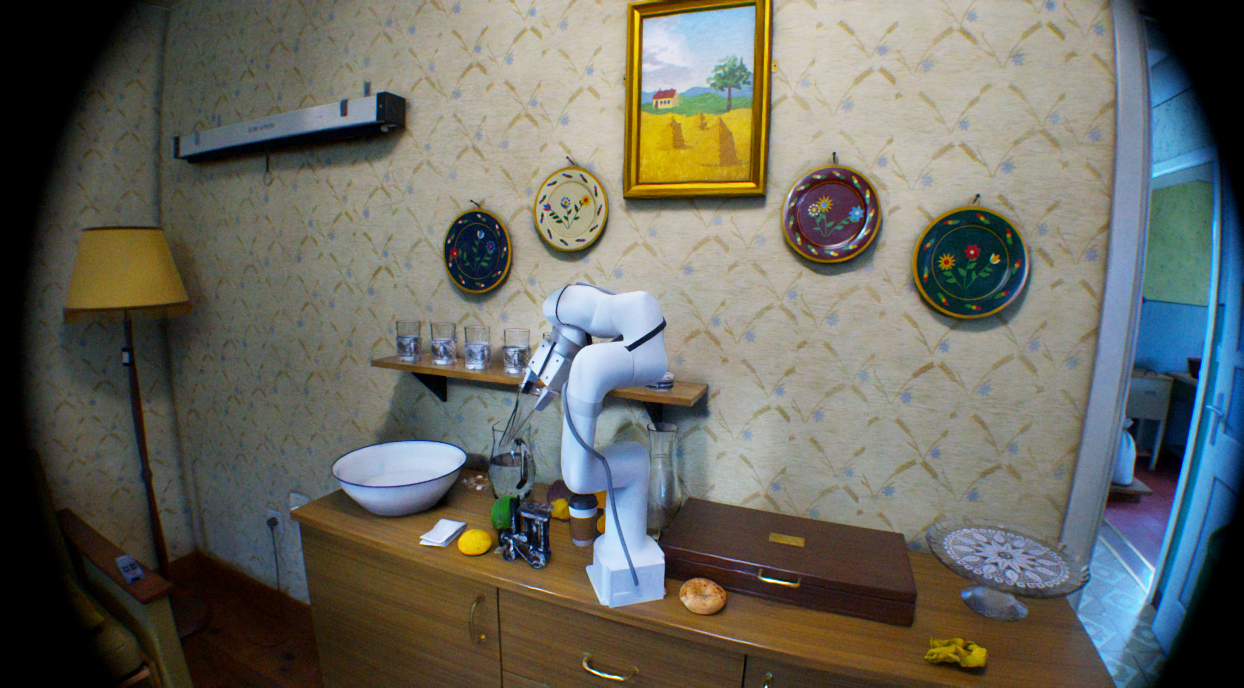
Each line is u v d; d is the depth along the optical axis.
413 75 1.489
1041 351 1.049
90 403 1.839
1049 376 1.049
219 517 2.170
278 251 1.786
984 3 0.988
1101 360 0.994
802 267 1.198
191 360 2.080
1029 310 1.047
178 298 1.773
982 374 1.097
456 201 1.494
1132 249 0.946
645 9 1.215
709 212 1.253
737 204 1.228
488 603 1.077
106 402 1.903
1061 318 1.027
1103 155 0.954
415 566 1.136
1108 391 0.996
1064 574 0.875
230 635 1.922
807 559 1.013
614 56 1.278
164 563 1.892
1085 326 1.011
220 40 1.781
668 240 1.297
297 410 1.860
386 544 1.142
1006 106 1.007
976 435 1.117
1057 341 1.035
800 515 1.278
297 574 2.013
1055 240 1.011
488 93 1.412
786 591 0.980
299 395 1.845
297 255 1.753
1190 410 4.115
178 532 2.216
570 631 1.014
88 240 1.547
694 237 1.273
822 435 1.234
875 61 1.082
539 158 1.386
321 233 1.698
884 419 1.181
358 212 1.628
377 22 1.510
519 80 1.374
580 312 0.993
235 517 2.120
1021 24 0.970
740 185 1.201
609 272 1.362
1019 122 1.003
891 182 1.108
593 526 1.168
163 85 1.950
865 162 1.121
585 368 0.860
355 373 1.726
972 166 1.048
